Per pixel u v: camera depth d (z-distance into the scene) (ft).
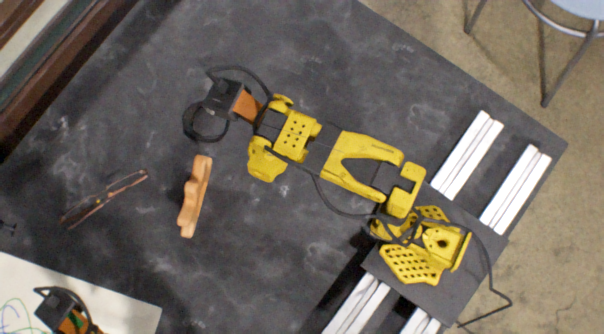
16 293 3.765
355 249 3.819
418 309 3.616
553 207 6.419
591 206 6.420
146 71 4.044
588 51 6.759
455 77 4.031
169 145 3.947
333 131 2.960
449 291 3.616
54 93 4.245
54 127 3.973
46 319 2.954
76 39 4.087
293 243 3.827
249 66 4.048
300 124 2.943
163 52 4.069
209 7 4.130
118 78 4.036
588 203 6.426
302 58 4.057
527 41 6.779
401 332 3.591
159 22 4.111
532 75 6.702
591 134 6.572
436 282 3.575
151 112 3.990
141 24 4.109
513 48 6.763
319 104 3.997
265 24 4.105
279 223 3.851
